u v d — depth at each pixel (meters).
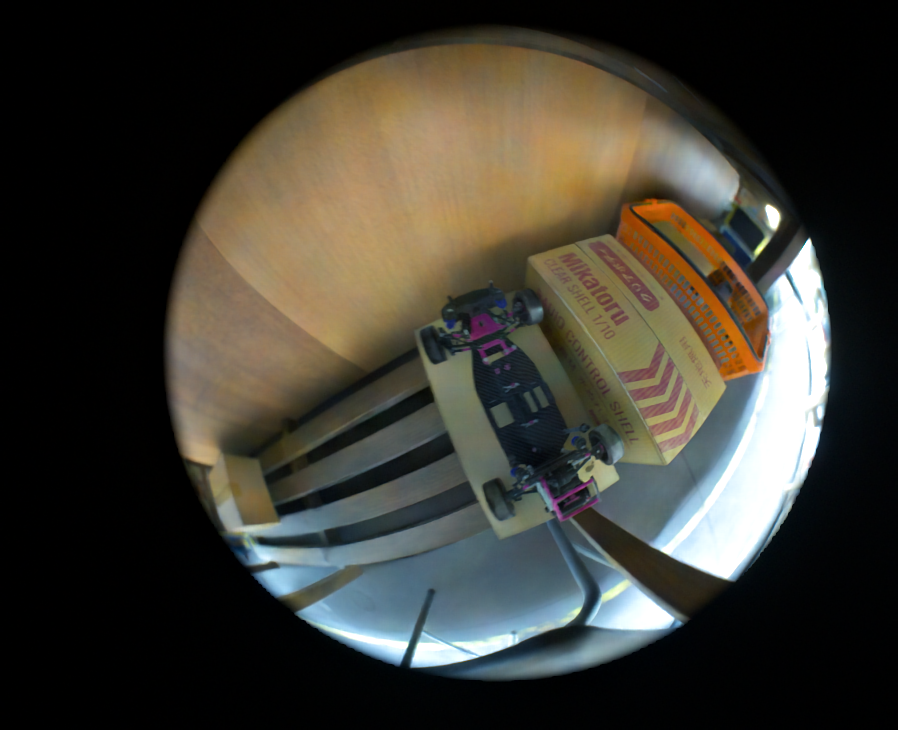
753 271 0.485
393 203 0.272
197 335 0.113
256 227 0.135
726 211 1.073
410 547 0.341
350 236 0.274
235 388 0.271
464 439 0.320
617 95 0.162
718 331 0.310
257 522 0.199
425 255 0.403
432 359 0.326
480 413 0.336
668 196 0.577
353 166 0.179
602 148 0.314
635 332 0.321
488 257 0.503
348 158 0.163
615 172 0.397
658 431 0.255
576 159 0.333
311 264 0.261
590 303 0.345
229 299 0.162
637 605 0.233
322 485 0.390
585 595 0.117
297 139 0.082
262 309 0.238
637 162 0.374
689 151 0.331
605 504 0.450
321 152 0.127
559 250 0.399
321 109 0.065
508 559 0.400
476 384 0.344
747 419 0.470
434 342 0.319
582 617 0.083
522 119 0.217
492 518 0.267
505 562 0.396
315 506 0.401
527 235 0.498
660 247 0.353
